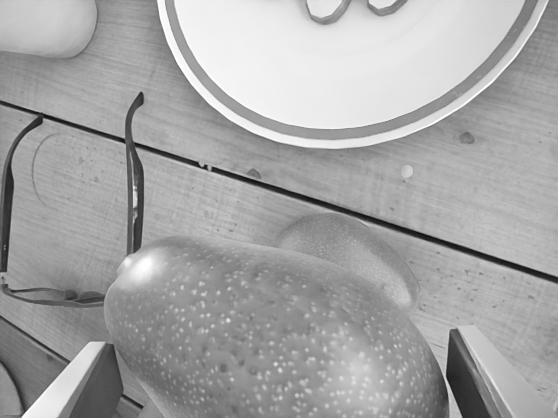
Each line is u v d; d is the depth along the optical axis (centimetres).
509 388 9.5
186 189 37.9
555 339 27.8
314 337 10.1
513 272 28.9
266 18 34.5
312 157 33.9
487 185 29.4
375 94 30.7
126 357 11.9
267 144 35.2
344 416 9.7
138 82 39.7
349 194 32.9
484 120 29.4
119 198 40.6
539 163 28.2
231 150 36.3
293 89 33.1
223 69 34.7
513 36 26.7
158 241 13.0
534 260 28.3
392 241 31.8
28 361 45.8
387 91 30.4
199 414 10.4
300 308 10.5
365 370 10.0
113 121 40.8
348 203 32.9
